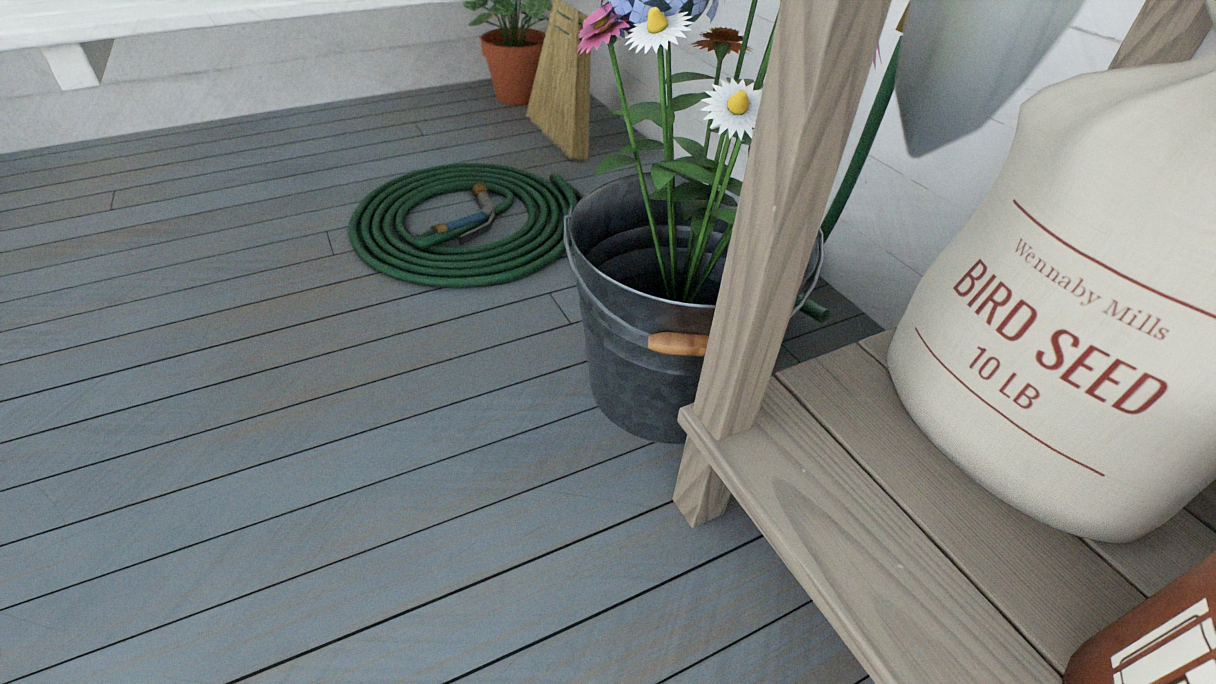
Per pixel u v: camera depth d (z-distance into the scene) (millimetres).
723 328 512
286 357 866
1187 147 354
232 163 1295
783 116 381
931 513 521
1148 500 439
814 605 622
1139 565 488
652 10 481
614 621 606
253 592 614
